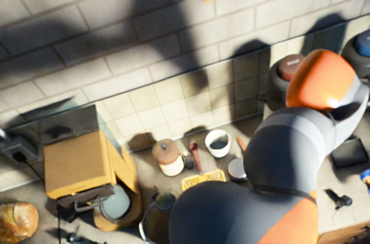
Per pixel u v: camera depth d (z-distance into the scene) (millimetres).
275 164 428
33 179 1317
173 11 799
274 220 364
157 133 1217
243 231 359
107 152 898
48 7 728
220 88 1071
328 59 508
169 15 807
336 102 532
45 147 907
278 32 925
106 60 886
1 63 828
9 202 1309
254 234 357
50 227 1228
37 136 1091
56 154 890
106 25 795
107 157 885
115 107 1046
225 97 1116
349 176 1079
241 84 1075
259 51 963
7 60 824
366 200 1038
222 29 876
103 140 890
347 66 521
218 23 857
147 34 841
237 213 364
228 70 1006
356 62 817
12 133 1053
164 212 1038
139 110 1083
